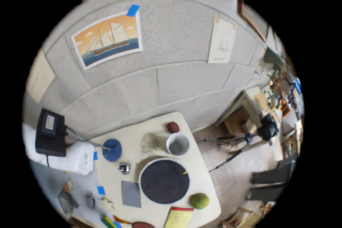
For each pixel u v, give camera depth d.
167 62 0.222
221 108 0.760
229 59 0.249
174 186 0.253
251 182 0.631
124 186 0.279
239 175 0.768
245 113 1.030
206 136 1.123
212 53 0.215
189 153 0.350
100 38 0.098
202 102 0.508
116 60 0.165
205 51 0.209
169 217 0.200
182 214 0.205
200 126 1.050
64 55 0.068
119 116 0.356
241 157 0.900
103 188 0.262
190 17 0.105
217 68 0.287
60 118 0.131
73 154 0.236
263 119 0.209
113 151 0.343
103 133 0.423
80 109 0.227
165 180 0.266
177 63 0.236
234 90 0.517
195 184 0.280
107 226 0.114
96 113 0.283
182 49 0.193
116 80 0.214
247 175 0.725
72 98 0.176
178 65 0.241
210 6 0.060
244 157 0.888
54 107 0.142
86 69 0.139
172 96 0.368
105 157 0.329
